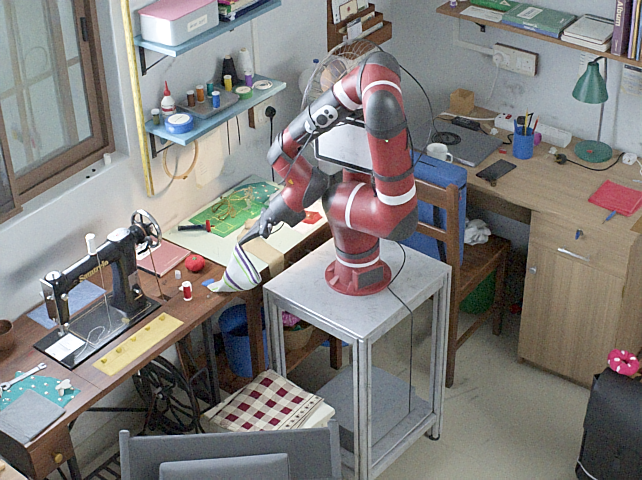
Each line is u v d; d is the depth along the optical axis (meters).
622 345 3.700
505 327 4.153
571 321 3.672
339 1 3.904
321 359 4.025
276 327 3.243
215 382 3.283
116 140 3.277
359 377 3.062
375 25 4.019
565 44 3.538
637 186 3.607
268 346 3.305
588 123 3.887
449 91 4.241
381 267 3.130
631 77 3.671
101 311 3.058
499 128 3.993
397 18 4.229
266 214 2.987
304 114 2.809
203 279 3.195
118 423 3.637
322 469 2.519
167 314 3.051
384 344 4.090
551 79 3.900
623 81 3.701
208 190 3.652
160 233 3.026
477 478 3.470
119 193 3.281
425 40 4.193
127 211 3.340
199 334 3.886
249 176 3.824
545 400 3.783
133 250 2.991
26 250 3.023
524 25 3.626
